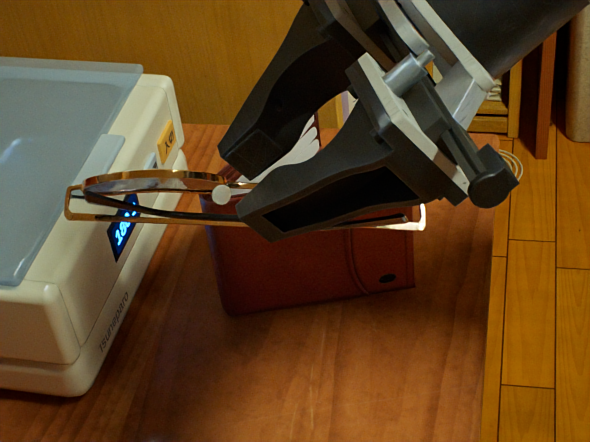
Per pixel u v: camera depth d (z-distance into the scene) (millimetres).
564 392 1497
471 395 567
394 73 354
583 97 1826
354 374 585
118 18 770
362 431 556
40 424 580
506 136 1931
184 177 397
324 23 400
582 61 1776
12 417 585
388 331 606
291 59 423
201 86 798
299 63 422
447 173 357
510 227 1755
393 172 354
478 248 648
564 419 1464
